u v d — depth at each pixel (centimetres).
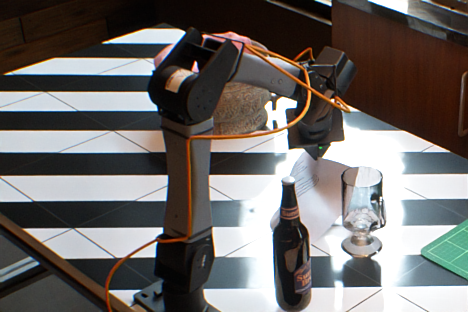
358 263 169.3
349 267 168.2
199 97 135.6
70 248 169.9
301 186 180.5
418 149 204.0
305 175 183.7
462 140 227.4
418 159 200.4
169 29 252.3
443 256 171.5
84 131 205.2
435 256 171.4
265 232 176.2
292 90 154.6
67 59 234.7
